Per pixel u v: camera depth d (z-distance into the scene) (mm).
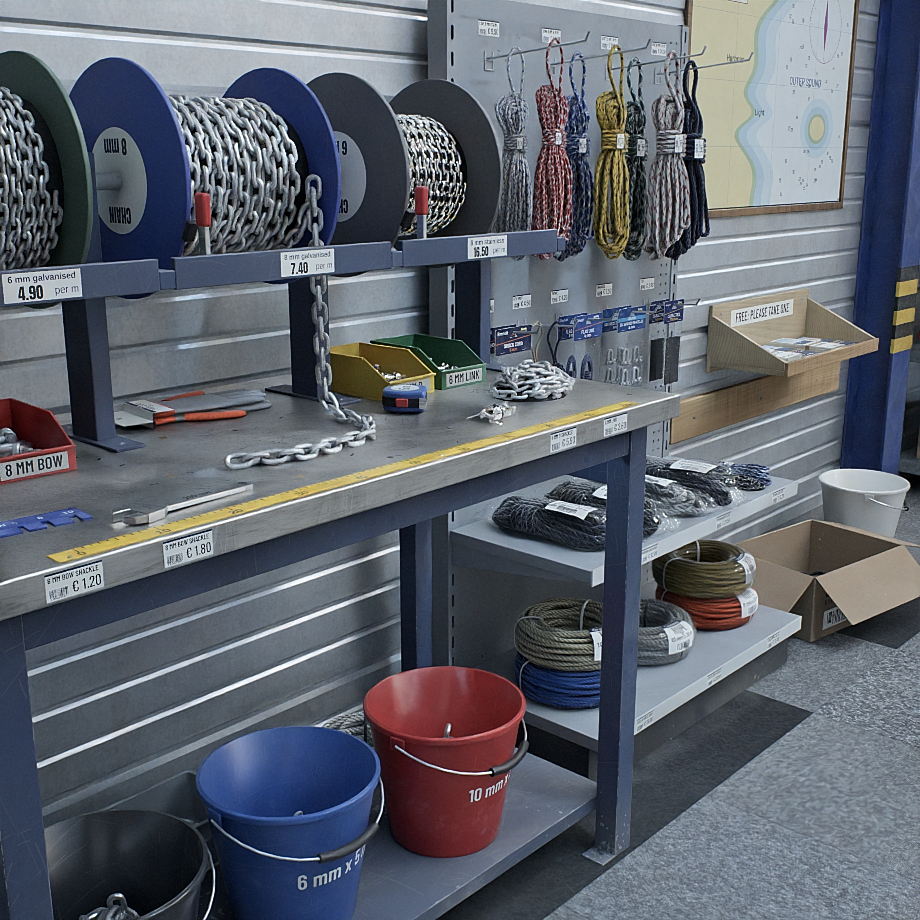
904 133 3957
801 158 3623
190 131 1642
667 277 3042
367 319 2374
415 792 1974
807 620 3179
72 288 1399
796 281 3755
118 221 1675
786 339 3657
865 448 4267
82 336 1638
